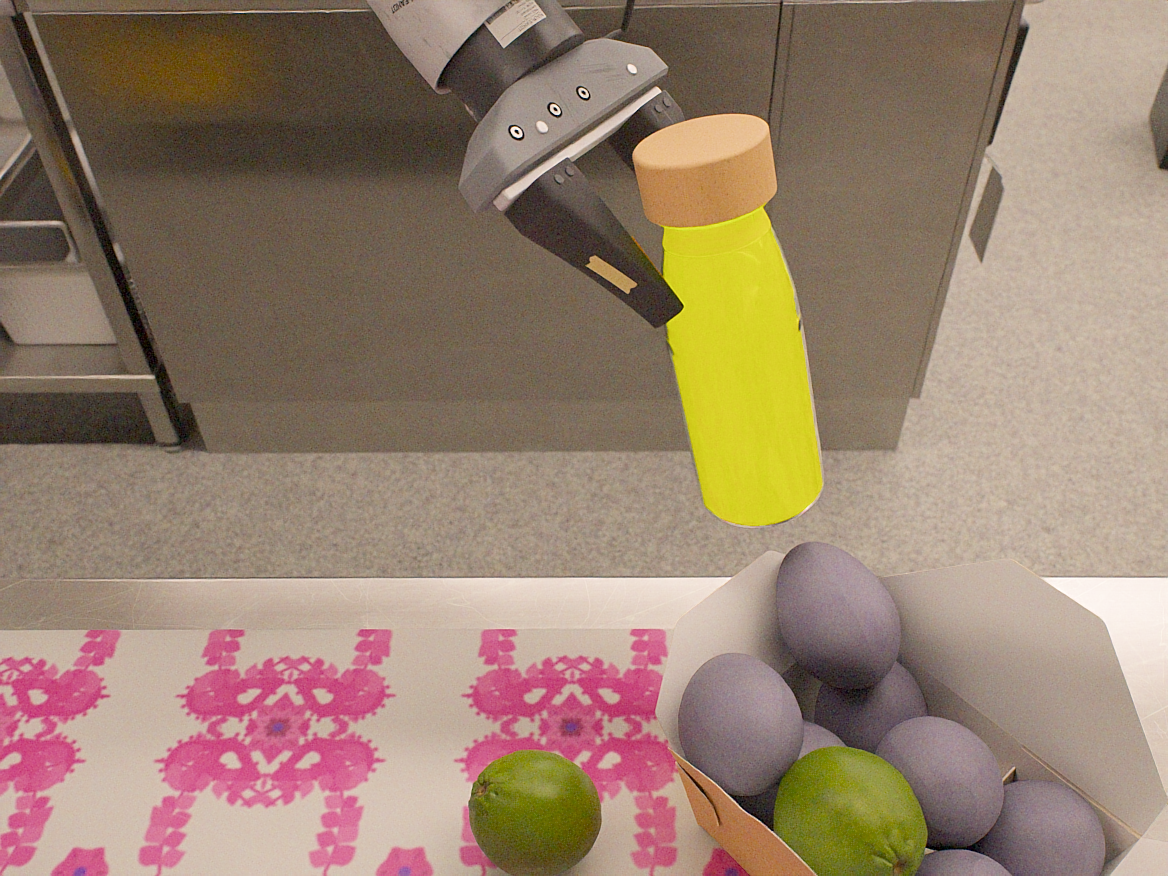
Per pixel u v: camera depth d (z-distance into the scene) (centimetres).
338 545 192.0
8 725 64.0
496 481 202.5
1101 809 52.4
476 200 47.1
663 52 150.4
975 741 50.4
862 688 55.2
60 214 221.7
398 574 187.0
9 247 203.8
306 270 176.7
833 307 180.5
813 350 186.9
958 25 147.3
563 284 177.9
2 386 197.3
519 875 54.3
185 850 58.3
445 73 49.4
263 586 71.4
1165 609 68.7
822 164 162.1
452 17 47.0
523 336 185.6
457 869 57.2
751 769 48.8
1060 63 320.4
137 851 58.3
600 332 184.8
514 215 48.0
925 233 170.2
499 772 54.3
